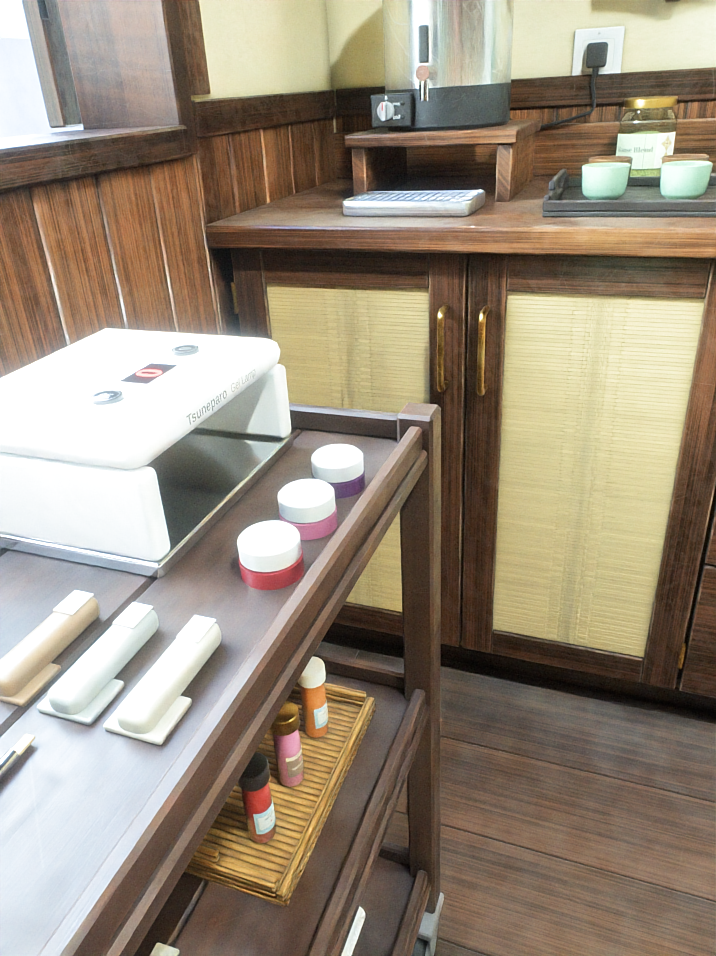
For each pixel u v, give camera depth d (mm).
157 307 1047
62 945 256
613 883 1069
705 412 1028
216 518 539
